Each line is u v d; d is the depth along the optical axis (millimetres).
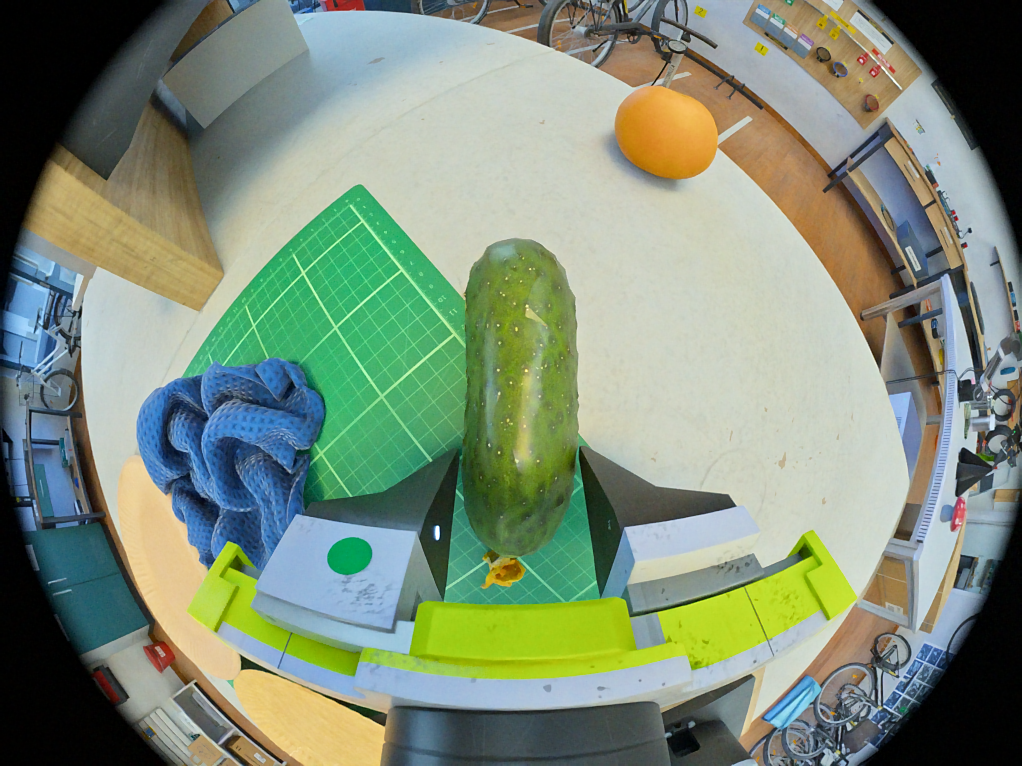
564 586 152
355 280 170
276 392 139
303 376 152
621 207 183
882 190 903
